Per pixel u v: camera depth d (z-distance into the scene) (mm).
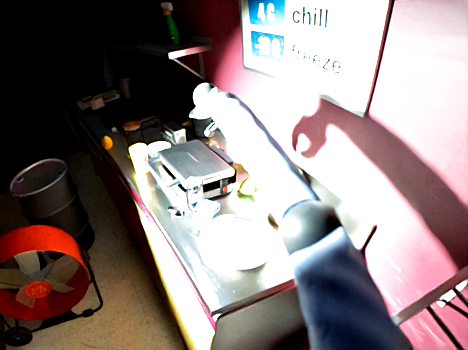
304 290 308
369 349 182
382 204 542
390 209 519
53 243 1546
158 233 1195
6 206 3310
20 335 2030
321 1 387
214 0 754
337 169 670
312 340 269
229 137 541
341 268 259
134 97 1884
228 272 807
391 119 404
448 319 398
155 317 1816
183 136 1238
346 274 248
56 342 1965
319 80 556
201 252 885
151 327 1786
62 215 2030
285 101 754
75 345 1901
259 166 456
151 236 1381
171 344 1672
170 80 1532
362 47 369
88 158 3356
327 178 732
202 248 892
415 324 516
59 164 1989
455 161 287
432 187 366
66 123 4415
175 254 952
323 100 591
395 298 582
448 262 374
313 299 279
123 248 2262
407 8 224
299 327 1041
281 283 723
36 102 5491
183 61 1261
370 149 510
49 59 4774
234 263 804
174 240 953
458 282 293
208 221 931
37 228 1605
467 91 205
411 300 519
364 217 615
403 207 472
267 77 771
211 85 598
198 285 820
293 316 920
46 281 1831
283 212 423
